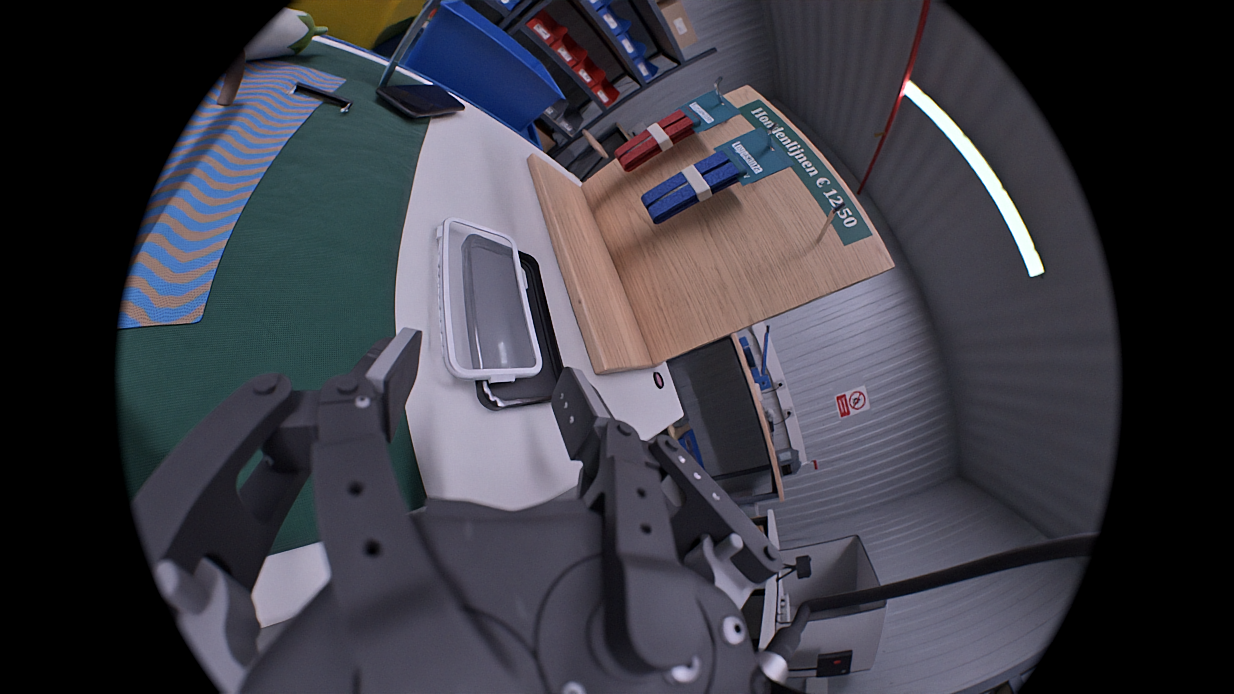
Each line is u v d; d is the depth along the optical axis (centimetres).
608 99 118.4
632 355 32.6
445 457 12.0
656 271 35.3
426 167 14.5
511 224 23.1
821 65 59.4
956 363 90.6
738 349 145.3
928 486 111.5
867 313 142.7
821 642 49.9
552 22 59.1
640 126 168.6
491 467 14.2
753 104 22.0
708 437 226.8
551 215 28.1
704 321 32.7
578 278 27.7
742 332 203.6
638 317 37.7
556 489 17.8
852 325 151.7
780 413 190.9
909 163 60.5
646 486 5.2
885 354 137.5
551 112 118.7
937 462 107.9
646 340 37.4
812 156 20.4
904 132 47.6
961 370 86.0
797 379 181.0
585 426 8.3
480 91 24.6
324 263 7.5
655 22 63.2
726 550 5.3
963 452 88.5
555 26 62.7
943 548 60.8
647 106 154.3
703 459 230.1
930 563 60.9
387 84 9.1
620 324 32.8
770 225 26.0
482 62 18.8
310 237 6.6
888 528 112.1
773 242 26.3
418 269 13.3
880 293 134.1
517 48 29.6
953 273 70.2
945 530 69.3
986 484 58.0
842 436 161.4
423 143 14.2
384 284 10.9
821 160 19.9
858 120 74.7
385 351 5.1
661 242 34.2
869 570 60.6
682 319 34.2
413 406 11.3
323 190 6.8
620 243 37.7
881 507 137.2
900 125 46.5
